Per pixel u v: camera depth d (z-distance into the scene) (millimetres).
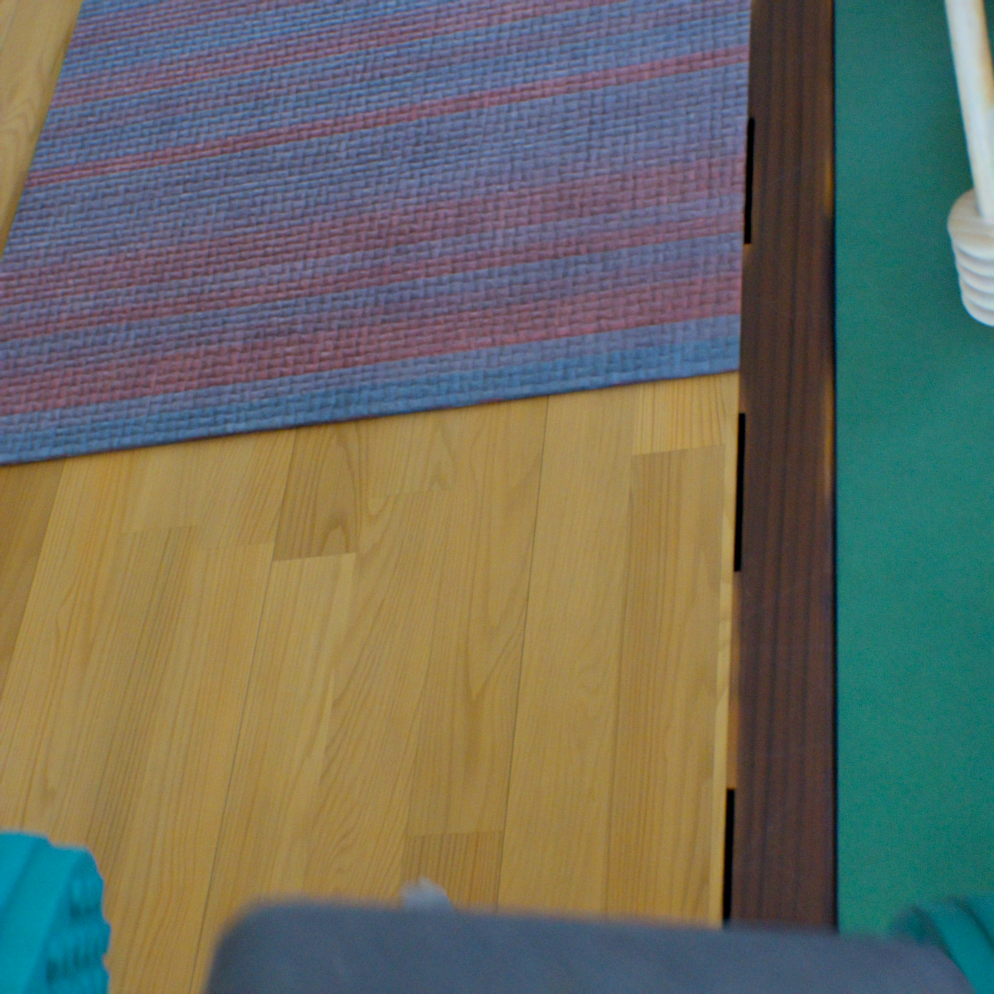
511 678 1298
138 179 1713
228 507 1464
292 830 1282
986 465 406
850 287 445
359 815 1273
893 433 418
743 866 371
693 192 1495
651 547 1323
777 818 374
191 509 1475
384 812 1268
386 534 1402
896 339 433
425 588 1363
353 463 1451
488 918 81
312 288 1565
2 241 1731
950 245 443
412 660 1331
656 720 1245
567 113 1590
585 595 1317
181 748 1349
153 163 1719
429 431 1446
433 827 1251
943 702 379
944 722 376
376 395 1476
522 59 1646
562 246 1505
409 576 1373
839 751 379
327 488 1444
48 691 1416
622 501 1353
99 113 1785
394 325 1512
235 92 1741
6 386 1611
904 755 375
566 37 1644
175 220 1665
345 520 1421
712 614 1277
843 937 82
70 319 1634
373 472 1439
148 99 1775
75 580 1470
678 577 1302
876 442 418
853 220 457
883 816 369
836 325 443
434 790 1266
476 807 1249
